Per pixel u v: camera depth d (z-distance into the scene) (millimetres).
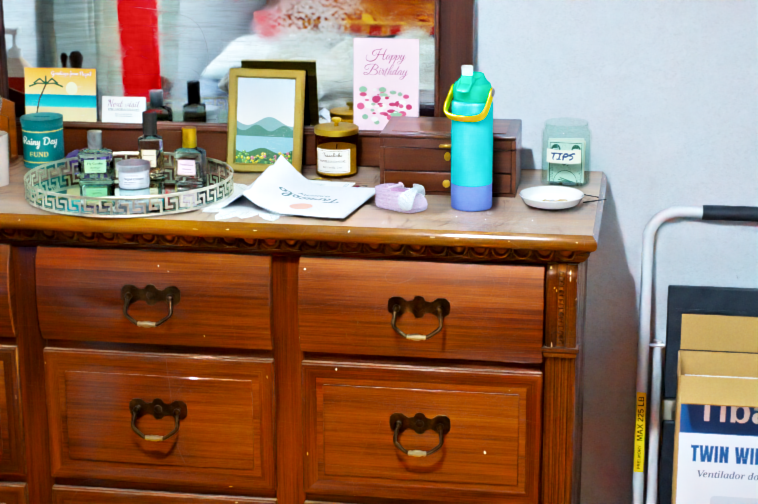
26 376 3192
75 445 3195
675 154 3331
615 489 3543
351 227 2959
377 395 3071
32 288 3141
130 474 3195
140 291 3071
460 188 3042
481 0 3309
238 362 3095
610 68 3305
